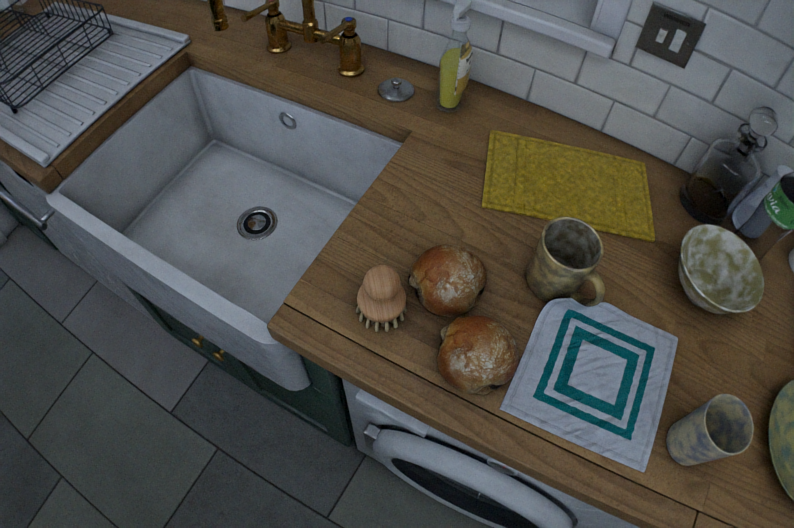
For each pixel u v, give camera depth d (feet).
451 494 3.548
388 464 3.358
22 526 4.041
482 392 1.932
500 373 1.861
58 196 2.695
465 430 1.885
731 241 2.143
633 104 2.516
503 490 2.454
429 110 2.850
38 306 5.433
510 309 2.167
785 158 2.163
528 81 2.794
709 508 1.663
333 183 3.529
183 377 5.025
